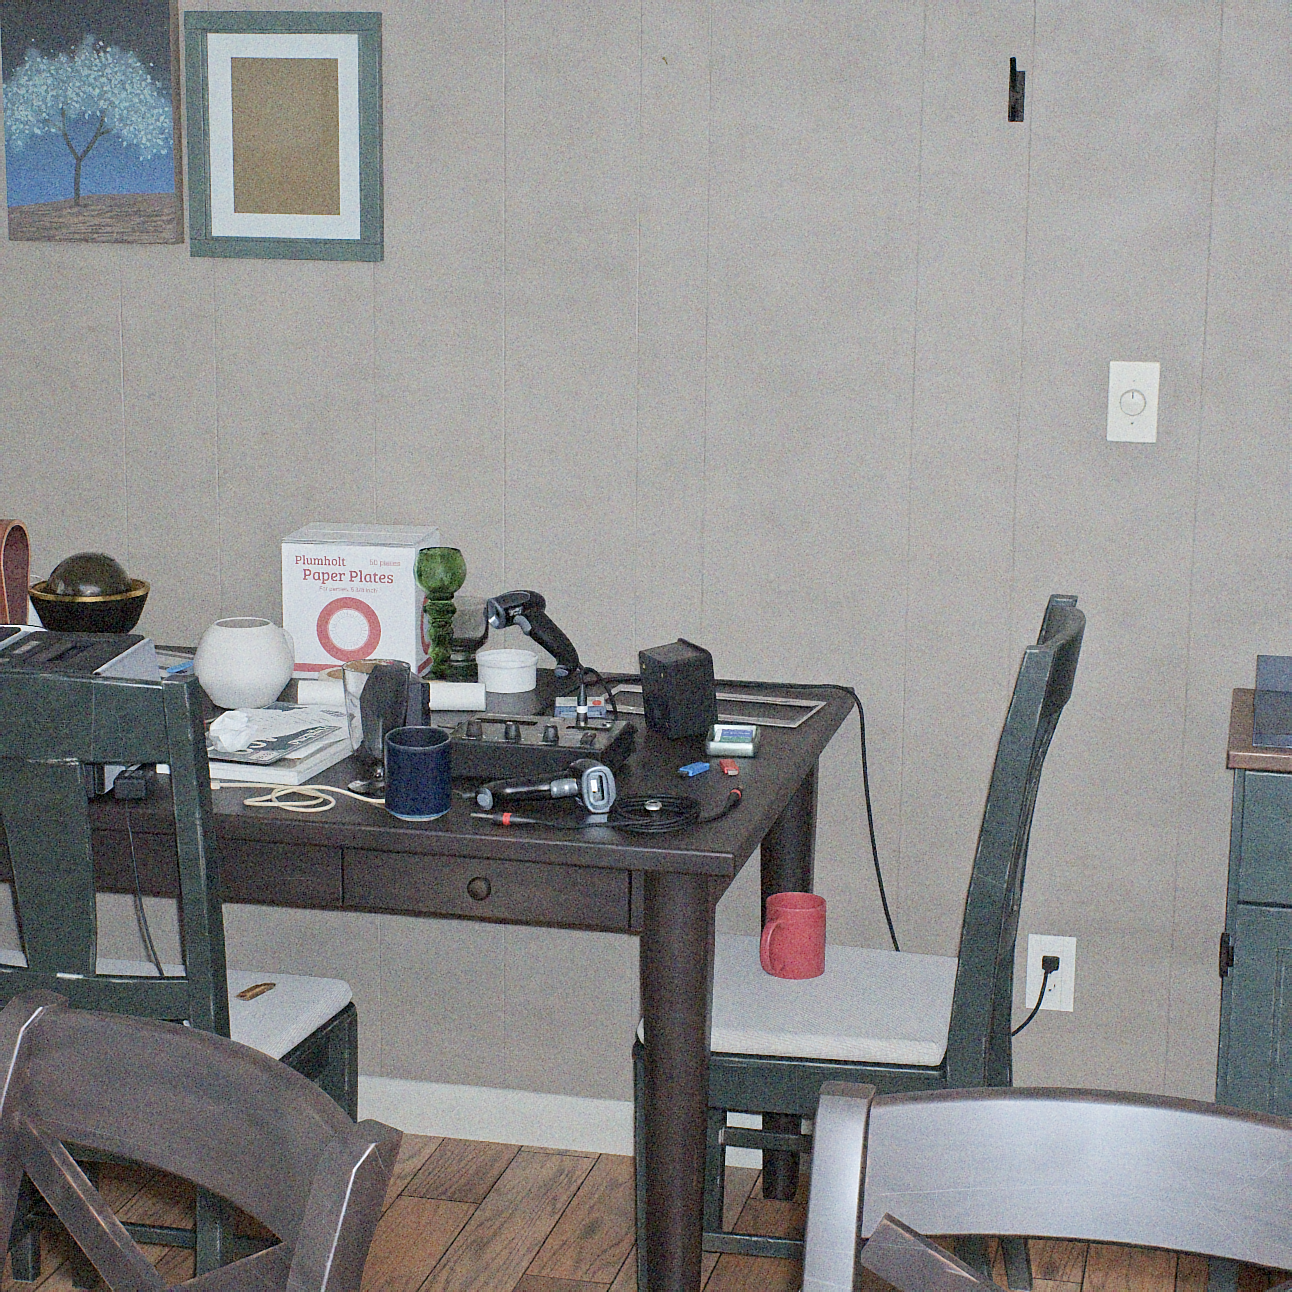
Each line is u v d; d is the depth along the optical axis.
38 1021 1.829
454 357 3.993
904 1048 3.327
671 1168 3.213
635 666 4.024
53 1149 1.802
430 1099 4.227
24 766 3.029
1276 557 3.778
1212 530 3.791
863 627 3.933
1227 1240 1.650
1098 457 3.807
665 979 3.162
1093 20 3.692
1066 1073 3.996
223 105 3.983
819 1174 1.668
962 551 3.878
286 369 4.057
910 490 3.878
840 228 3.826
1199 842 3.883
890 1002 3.469
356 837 3.166
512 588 4.044
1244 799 3.464
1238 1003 3.518
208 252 4.020
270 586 4.132
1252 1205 1.646
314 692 3.734
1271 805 3.458
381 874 3.229
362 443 4.053
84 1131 1.805
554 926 4.136
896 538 3.896
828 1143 1.670
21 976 3.138
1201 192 3.704
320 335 4.034
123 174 4.011
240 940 4.262
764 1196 4.011
